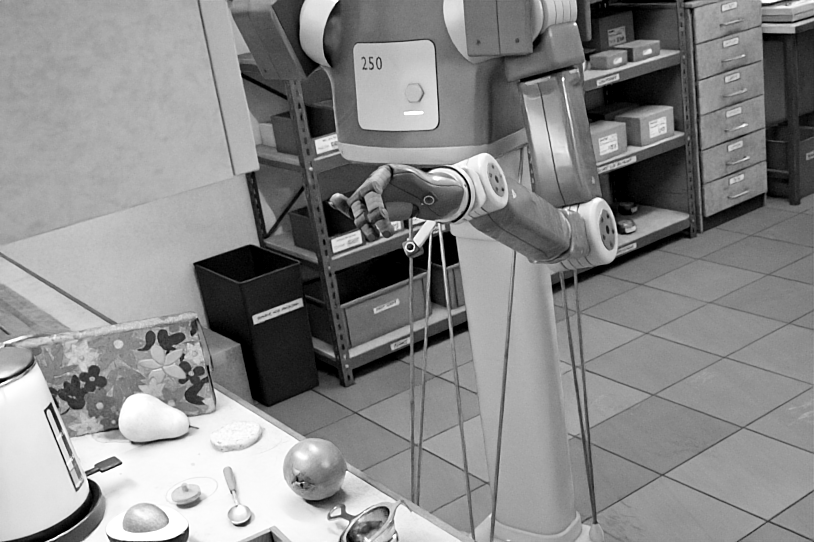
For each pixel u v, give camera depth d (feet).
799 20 15.356
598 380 11.510
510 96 5.362
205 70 1.949
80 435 5.097
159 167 1.934
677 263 14.428
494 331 6.426
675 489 9.328
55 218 1.843
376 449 10.778
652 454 9.927
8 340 6.471
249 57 11.853
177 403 5.081
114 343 4.969
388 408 11.600
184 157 1.958
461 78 5.237
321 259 11.741
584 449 6.612
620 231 14.817
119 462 4.486
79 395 5.026
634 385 11.276
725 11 14.646
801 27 15.020
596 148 13.926
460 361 12.473
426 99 5.325
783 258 14.047
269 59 5.796
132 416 4.806
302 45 5.673
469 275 6.394
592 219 4.915
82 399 5.032
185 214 12.348
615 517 9.061
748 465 9.518
